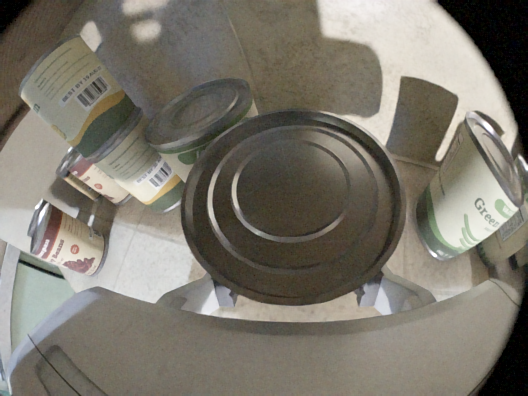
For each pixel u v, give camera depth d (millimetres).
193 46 131
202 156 72
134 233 229
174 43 128
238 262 52
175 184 201
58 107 79
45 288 285
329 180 53
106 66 155
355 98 133
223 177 68
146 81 183
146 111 239
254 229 54
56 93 69
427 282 93
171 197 207
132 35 113
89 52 74
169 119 112
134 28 104
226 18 96
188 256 185
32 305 238
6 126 119
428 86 69
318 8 64
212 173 71
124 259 216
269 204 57
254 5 79
